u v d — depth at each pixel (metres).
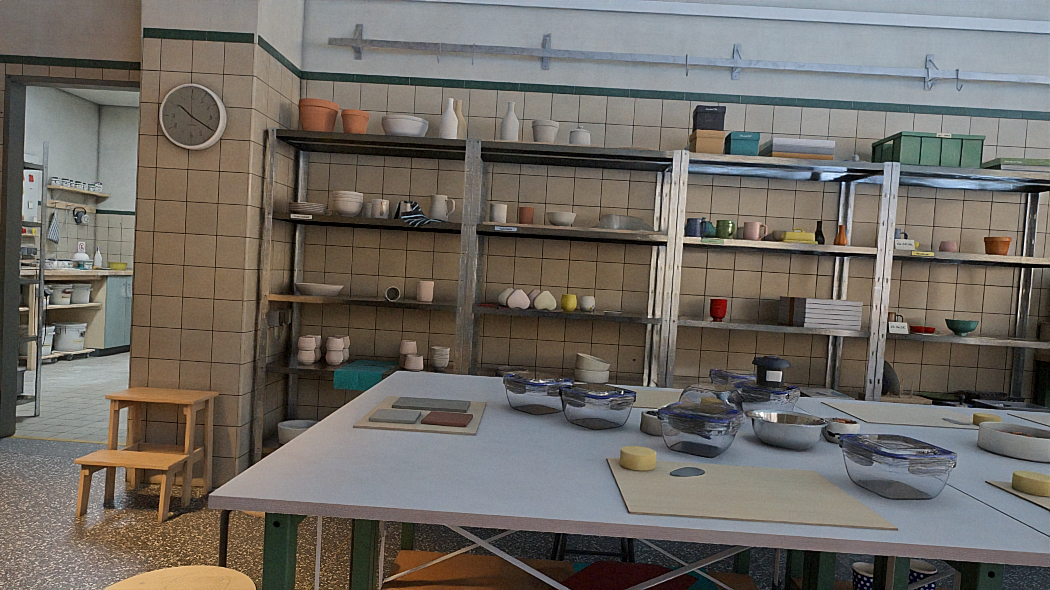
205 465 3.119
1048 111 3.584
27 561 2.351
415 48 3.498
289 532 1.016
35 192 6.574
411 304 3.251
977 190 3.609
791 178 3.616
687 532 0.941
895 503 1.110
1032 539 0.979
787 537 0.938
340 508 0.952
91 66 3.700
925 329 3.396
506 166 3.667
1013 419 1.992
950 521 1.037
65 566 2.331
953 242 3.471
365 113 3.323
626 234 3.212
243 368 3.184
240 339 3.165
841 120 3.613
